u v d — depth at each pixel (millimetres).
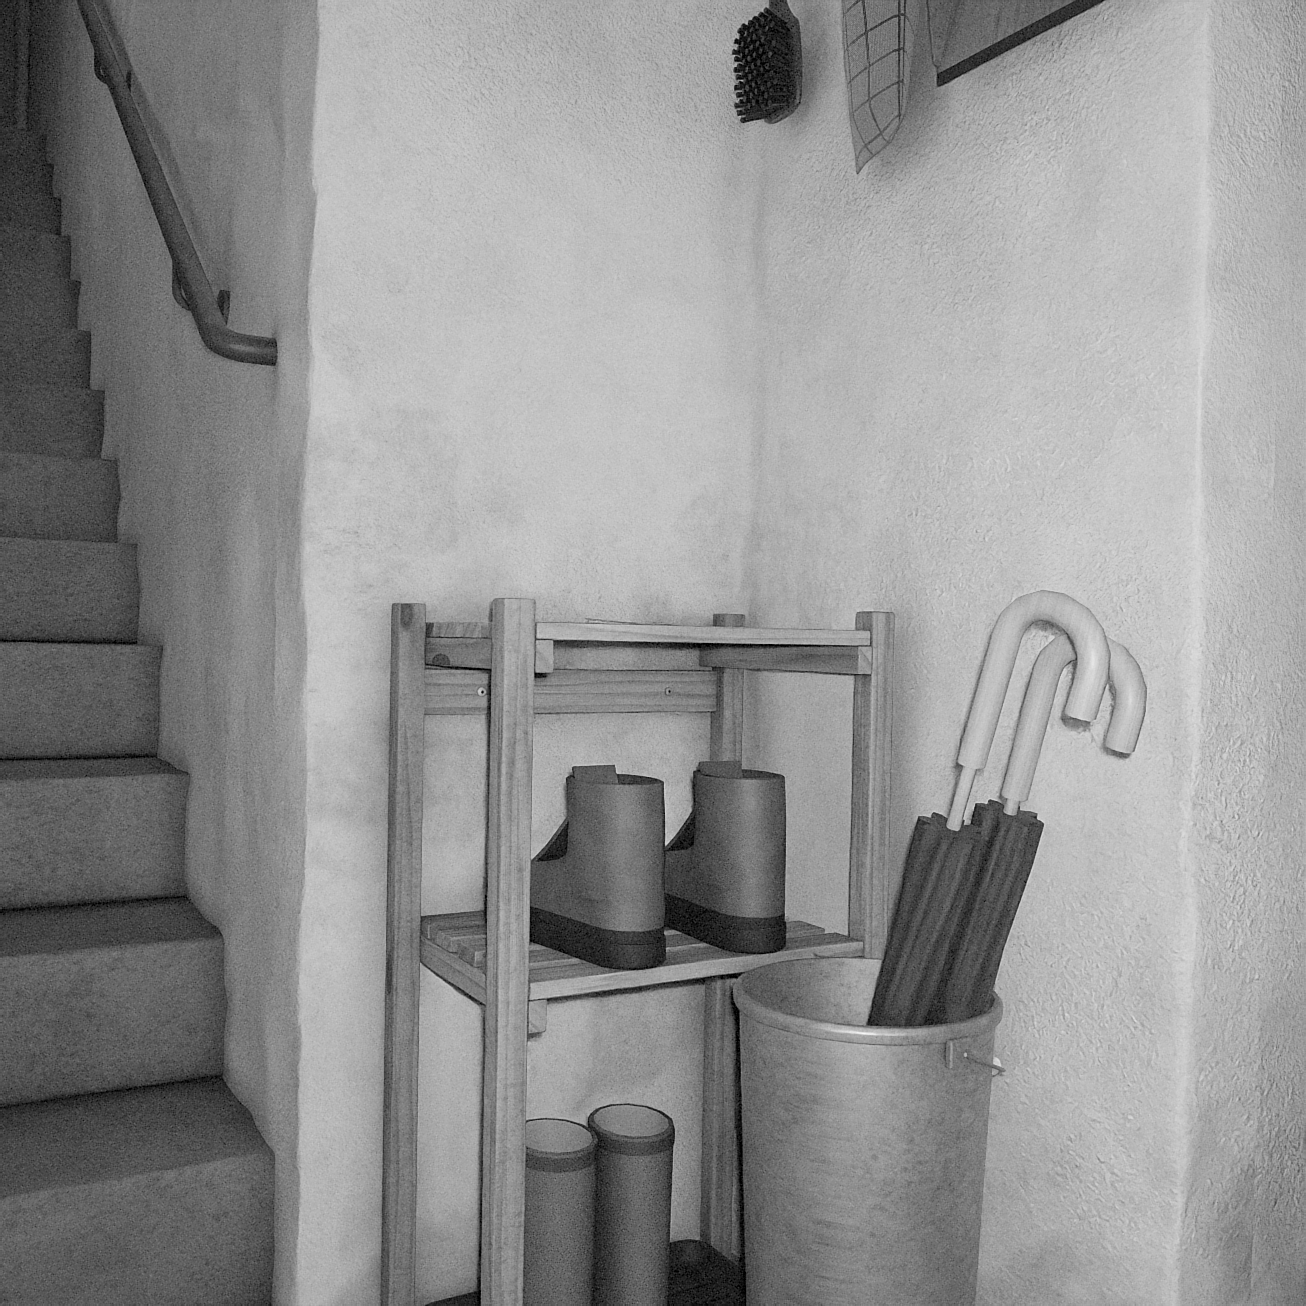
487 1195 1131
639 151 1527
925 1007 1022
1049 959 1174
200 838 1792
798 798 1513
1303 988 1128
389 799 1373
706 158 1571
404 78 1382
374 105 1366
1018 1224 1203
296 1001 1353
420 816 1366
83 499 2553
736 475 1605
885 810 1328
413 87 1387
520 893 1123
